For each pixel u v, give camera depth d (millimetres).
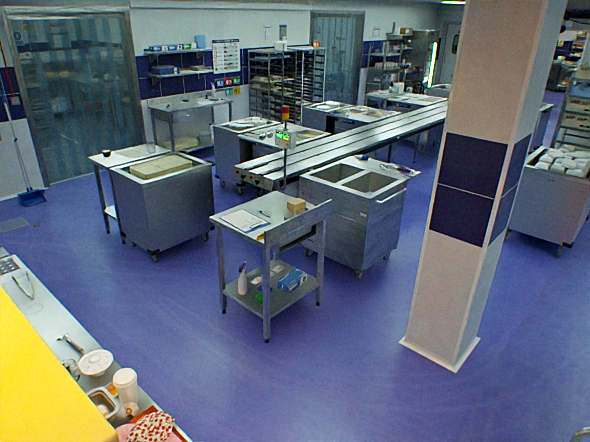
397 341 3260
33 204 5414
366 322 3457
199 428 2549
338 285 3920
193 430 2536
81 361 1754
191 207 4205
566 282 4003
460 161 2486
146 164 4161
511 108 2202
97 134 8487
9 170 5501
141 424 1501
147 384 2844
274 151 5183
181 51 6494
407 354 3136
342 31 12837
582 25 4123
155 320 3437
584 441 2480
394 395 2795
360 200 3554
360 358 3095
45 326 2023
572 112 4790
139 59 6344
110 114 9049
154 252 4020
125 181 3912
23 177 5659
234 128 5576
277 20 8124
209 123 7716
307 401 2744
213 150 7597
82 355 1859
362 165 4229
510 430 2555
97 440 305
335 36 13060
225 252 4420
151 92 6667
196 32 6912
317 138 5121
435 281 2880
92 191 5834
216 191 5891
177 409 2669
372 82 10880
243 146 5413
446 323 2931
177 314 3510
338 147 4730
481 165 2410
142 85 6516
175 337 3263
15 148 5472
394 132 5415
